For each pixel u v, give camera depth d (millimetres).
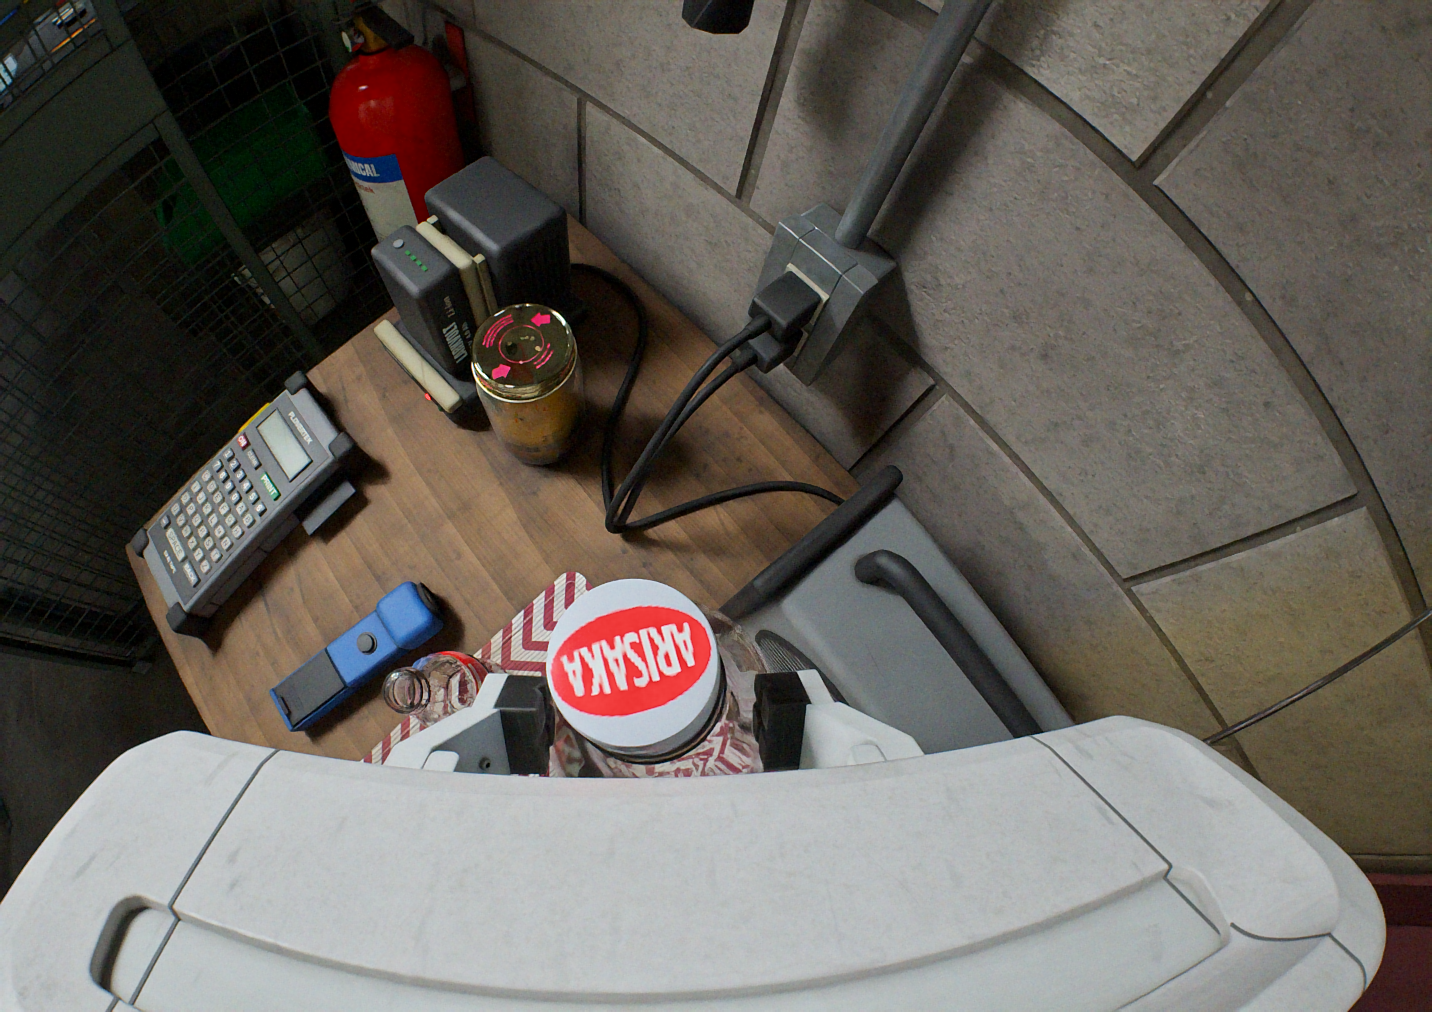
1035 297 279
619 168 471
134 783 53
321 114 881
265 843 53
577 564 457
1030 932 51
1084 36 161
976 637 334
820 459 524
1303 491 203
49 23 462
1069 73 178
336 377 469
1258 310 181
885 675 317
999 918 52
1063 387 302
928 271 324
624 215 521
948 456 425
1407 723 180
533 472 474
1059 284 261
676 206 456
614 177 487
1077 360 283
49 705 858
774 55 281
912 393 410
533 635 430
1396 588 169
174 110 603
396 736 385
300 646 391
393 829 62
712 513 490
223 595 374
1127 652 391
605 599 104
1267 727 297
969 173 256
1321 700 243
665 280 552
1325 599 216
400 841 61
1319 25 81
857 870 62
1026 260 267
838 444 529
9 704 800
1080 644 435
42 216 316
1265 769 315
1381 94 77
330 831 59
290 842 55
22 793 729
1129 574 345
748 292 471
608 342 526
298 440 402
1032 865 60
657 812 73
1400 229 101
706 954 50
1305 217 136
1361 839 237
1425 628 158
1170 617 334
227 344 857
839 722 109
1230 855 51
